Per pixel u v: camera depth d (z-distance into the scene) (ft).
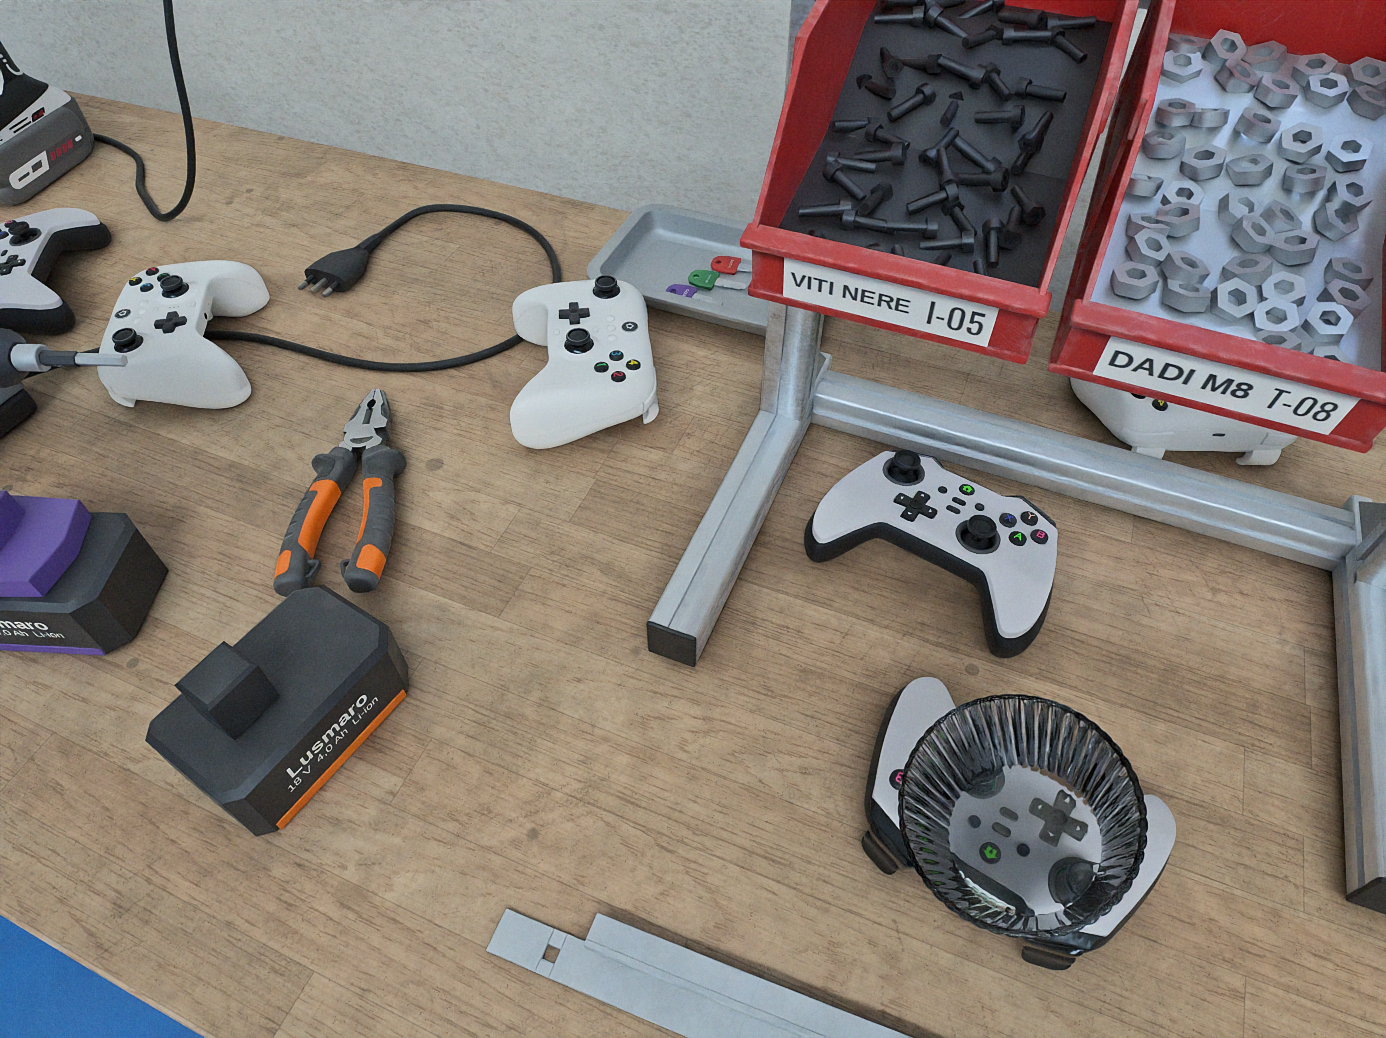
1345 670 1.636
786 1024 1.295
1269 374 0.869
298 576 1.744
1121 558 1.873
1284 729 1.618
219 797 1.381
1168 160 1.080
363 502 1.985
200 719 1.459
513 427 2.020
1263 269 0.968
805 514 1.956
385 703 1.620
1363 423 0.898
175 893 1.441
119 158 2.992
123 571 1.705
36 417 2.170
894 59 1.145
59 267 2.582
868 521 1.784
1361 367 0.853
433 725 1.636
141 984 1.352
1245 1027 1.305
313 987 1.352
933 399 2.017
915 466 1.820
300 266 2.567
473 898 1.439
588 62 2.610
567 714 1.650
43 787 1.557
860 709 1.653
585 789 1.557
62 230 2.509
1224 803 1.530
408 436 2.117
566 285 2.203
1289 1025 1.305
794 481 2.018
